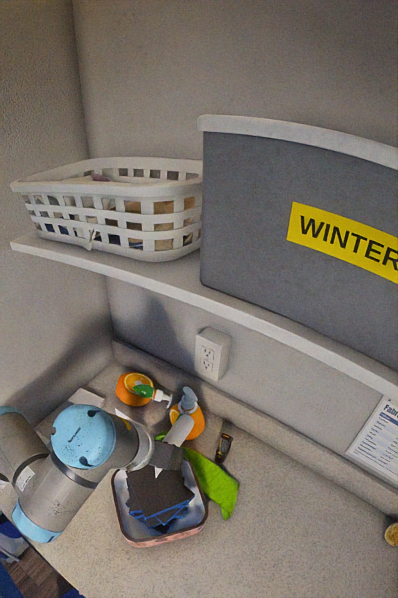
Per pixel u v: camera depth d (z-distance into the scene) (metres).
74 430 0.303
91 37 0.350
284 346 0.660
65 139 0.532
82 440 0.299
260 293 0.335
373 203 0.195
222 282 0.358
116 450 0.325
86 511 0.779
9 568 1.540
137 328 0.949
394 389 0.275
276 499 0.778
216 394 0.886
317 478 0.806
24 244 0.526
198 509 0.756
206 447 0.882
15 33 0.281
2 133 0.426
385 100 0.231
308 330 0.324
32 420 0.933
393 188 0.175
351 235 0.227
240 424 0.902
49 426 0.946
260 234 0.286
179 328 0.836
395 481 0.659
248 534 0.727
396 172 0.164
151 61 0.358
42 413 0.954
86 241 0.460
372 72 0.209
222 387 0.881
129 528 0.737
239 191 0.265
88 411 0.303
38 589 1.476
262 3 0.195
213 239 0.324
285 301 0.321
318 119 0.312
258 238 0.290
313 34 0.206
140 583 0.668
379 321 0.262
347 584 0.629
